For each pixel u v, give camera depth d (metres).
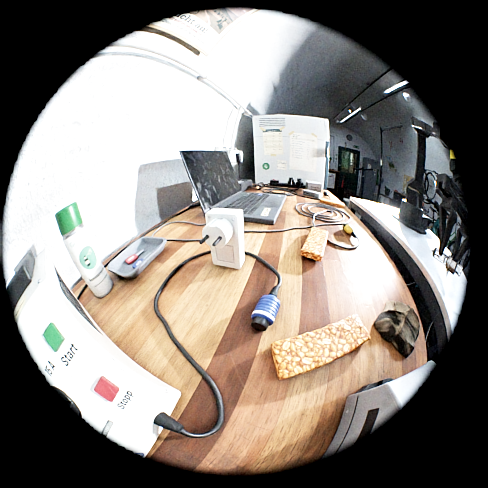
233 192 0.637
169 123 0.391
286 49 0.338
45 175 0.081
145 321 0.156
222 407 0.070
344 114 2.575
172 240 0.346
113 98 0.142
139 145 0.326
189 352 0.126
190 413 0.063
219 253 0.243
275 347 0.118
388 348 0.075
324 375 0.087
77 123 0.099
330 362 0.098
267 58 0.422
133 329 0.142
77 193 0.202
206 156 0.492
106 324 0.137
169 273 0.244
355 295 0.167
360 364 0.080
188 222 0.435
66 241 0.115
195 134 0.552
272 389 0.087
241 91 0.625
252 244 0.313
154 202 0.497
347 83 0.915
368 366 0.072
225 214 0.202
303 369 0.091
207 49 0.179
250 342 0.137
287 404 0.069
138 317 0.160
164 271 0.248
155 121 0.327
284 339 0.125
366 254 0.245
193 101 0.409
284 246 0.299
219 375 0.104
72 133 0.104
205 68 0.293
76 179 0.182
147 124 0.307
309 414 0.052
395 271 0.181
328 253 0.265
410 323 0.068
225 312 0.175
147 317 0.162
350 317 0.126
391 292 0.145
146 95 0.224
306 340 0.118
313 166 0.909
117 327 0.138
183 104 0.379
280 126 0.833
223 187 0.571
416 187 0.212
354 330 0.110
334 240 0.305
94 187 0.248
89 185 0.230
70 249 0.123
